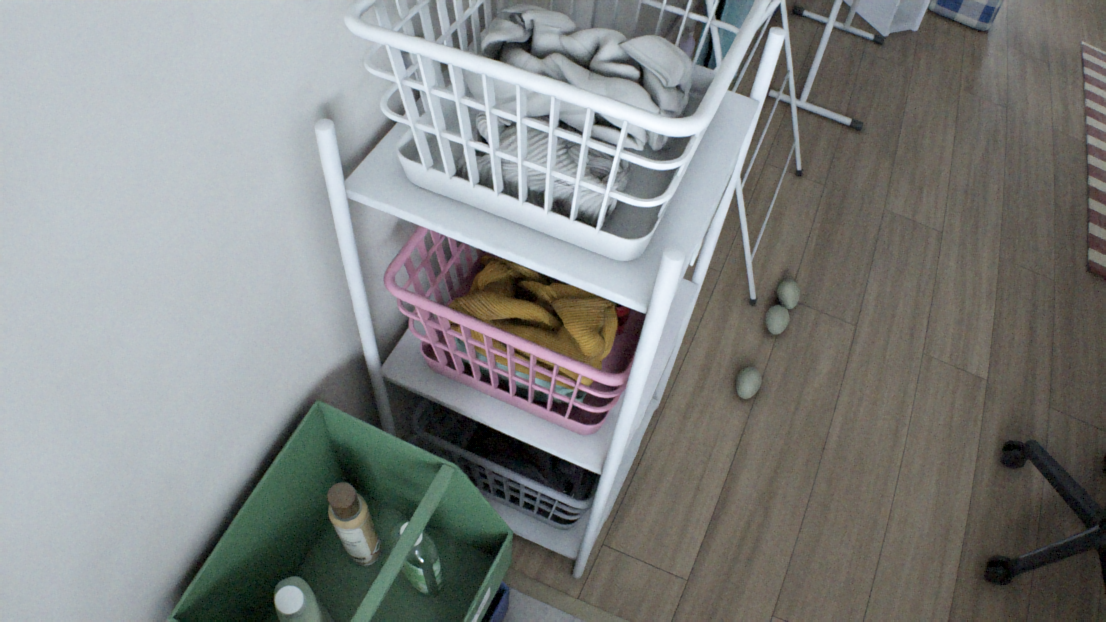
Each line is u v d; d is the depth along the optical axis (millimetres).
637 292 856
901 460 1752
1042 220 2261
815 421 1801
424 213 905
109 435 718
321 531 1273
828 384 1862
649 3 988
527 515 1582
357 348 1216
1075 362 1947
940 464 1750
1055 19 3039
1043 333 1997
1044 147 2480
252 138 764
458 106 756
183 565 940
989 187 2326
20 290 550
